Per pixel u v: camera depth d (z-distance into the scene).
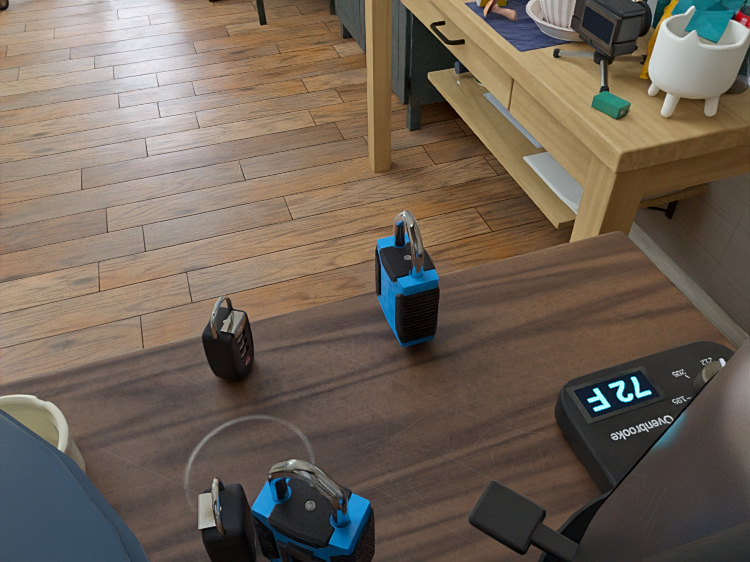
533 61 1.002
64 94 2.521
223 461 0.371
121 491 0.359
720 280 1.519
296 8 3.123
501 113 1.730
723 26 0.833
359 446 0.377
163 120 2.368
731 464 0.159
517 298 0.463
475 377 0.413
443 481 0.361
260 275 1.761
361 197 2.013
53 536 0.068
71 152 2.219
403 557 0.330
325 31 2.924
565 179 1.503
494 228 1.895
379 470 0.366
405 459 0.371
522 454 0.372
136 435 0.385
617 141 0.833
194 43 2.847
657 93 0.923
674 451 0.195
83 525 0.070
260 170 2.127
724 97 0.913
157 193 2.041
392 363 0.422
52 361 1.551
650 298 0.462
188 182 2.082
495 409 0.395
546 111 1.035
